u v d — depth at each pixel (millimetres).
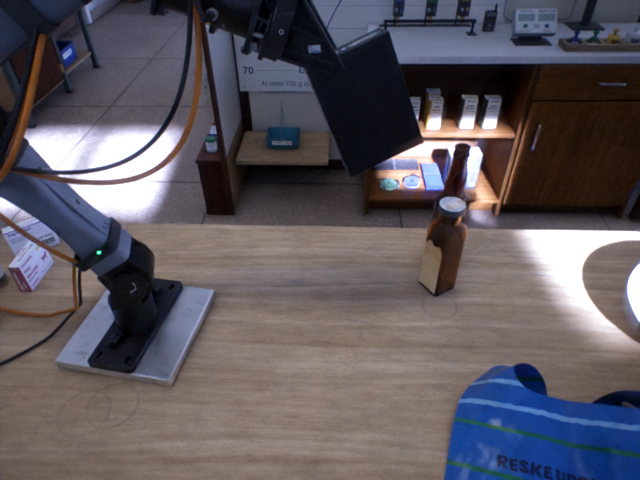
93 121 3359
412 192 2444
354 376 727
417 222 2415
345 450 640
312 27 502
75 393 714
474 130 2196
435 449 638
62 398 708
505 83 2307
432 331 790
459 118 2187
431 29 2202
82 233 627
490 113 2163
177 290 834
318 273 900
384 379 722
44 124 3338
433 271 820
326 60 519
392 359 749
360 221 2430
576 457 612
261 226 1012
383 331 792
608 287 858
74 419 682
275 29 483
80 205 632
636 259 912
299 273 901
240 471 621
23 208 588
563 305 827
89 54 4038
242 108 2606
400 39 2103
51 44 3470
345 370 735
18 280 857
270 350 767
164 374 715
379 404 690
